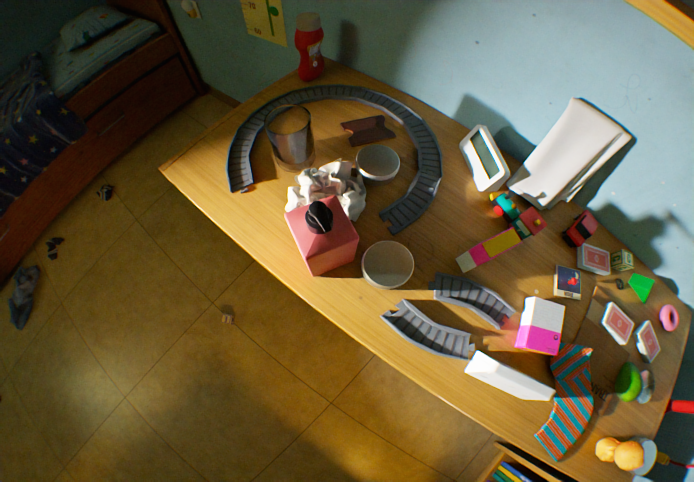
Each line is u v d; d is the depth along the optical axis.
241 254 1.097
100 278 1.030
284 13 0.639
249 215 0.510
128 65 0.965
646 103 0.289
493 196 0.518
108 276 1.035
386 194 0.533
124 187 1.209
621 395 0.346
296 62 0.800
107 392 0.845
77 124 0.903
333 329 0.998
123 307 0.989
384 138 0.579
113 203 1.174
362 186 0.519
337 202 0.383
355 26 0.559
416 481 0.774
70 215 1.144
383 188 0.538
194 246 1.103
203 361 0.931
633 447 0.272
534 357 0.418
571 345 0.411
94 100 0.941
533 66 0.390
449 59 0.494
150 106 1.219
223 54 1.011
